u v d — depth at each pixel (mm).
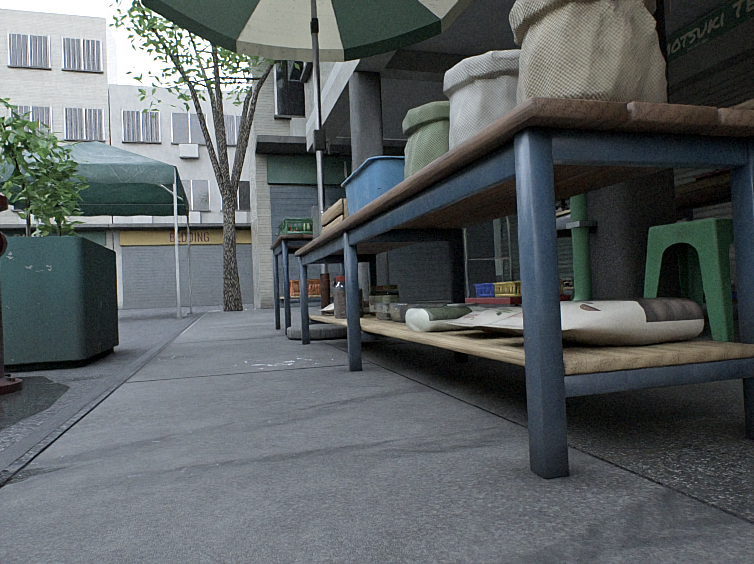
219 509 607
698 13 6337
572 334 759
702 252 2018
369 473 706
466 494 620
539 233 666
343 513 581
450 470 704
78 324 2042
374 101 6784
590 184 1081
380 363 1805
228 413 1116
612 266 2408
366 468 727
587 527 522
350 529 541
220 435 938
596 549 478
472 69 1003
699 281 2329
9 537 556
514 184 1047
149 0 3291
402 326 1495
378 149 6775
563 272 9184
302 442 870
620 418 936
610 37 734
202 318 7158
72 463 809
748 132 744
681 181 6767
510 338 1007
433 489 640
